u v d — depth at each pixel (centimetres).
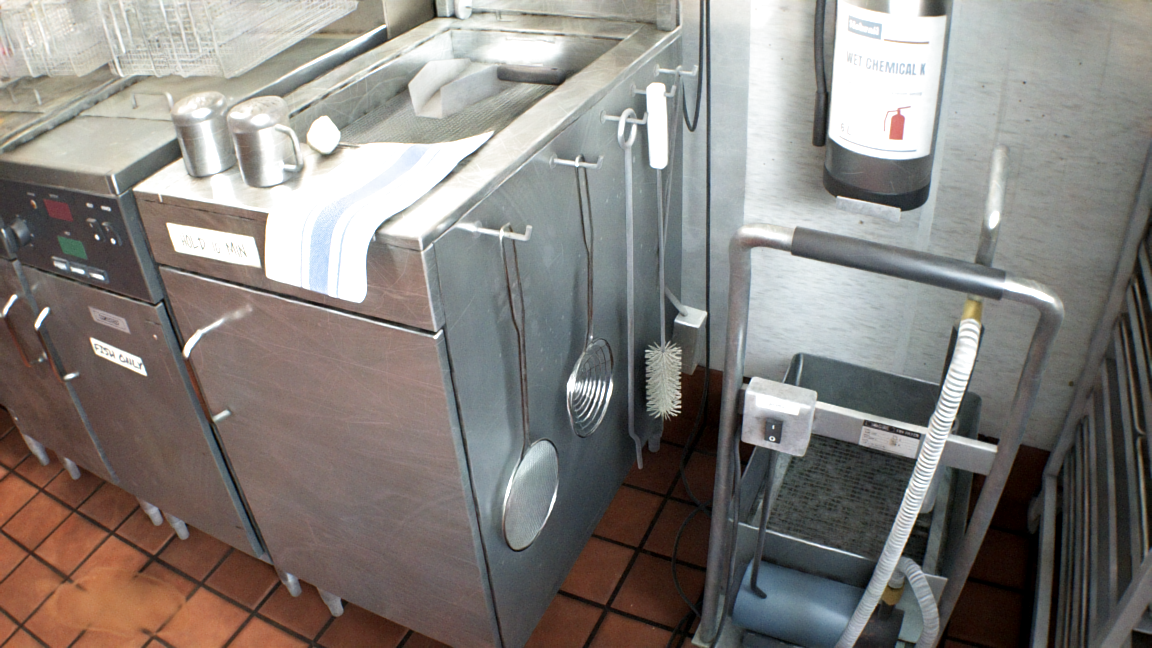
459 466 98.5
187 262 101.0
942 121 129.6
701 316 151.1
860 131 118.8
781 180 150.6
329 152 98.3
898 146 117.5
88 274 115.2
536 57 137.7
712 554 120.1
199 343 110.4
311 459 113.4
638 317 144.7
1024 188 128.9
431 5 151.9
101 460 155.4
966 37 119.8
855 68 114.3
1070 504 134.1
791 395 96.0
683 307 151.3
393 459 103.8
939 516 146.4
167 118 118.4
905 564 109.6
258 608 157.1
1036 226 131.4
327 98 118.3
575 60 134.9
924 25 106.2
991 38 117.8
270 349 102.8
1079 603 106.8
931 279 78.8
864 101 115.8
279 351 102.1
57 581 162.7
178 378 119.0
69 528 175.4
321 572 133.2
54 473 190.6
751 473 144.7
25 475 190.4
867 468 160.4
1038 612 122.2
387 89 130.5
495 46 139.8
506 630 122.3
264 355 104.3
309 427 108.8
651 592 155.5
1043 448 154.3
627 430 153.3
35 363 140.3
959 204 136.5
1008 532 157.4
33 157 112.5
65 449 163.7
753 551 132.6
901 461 160.2
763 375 177.7
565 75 123.4
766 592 123.7
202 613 156.1
